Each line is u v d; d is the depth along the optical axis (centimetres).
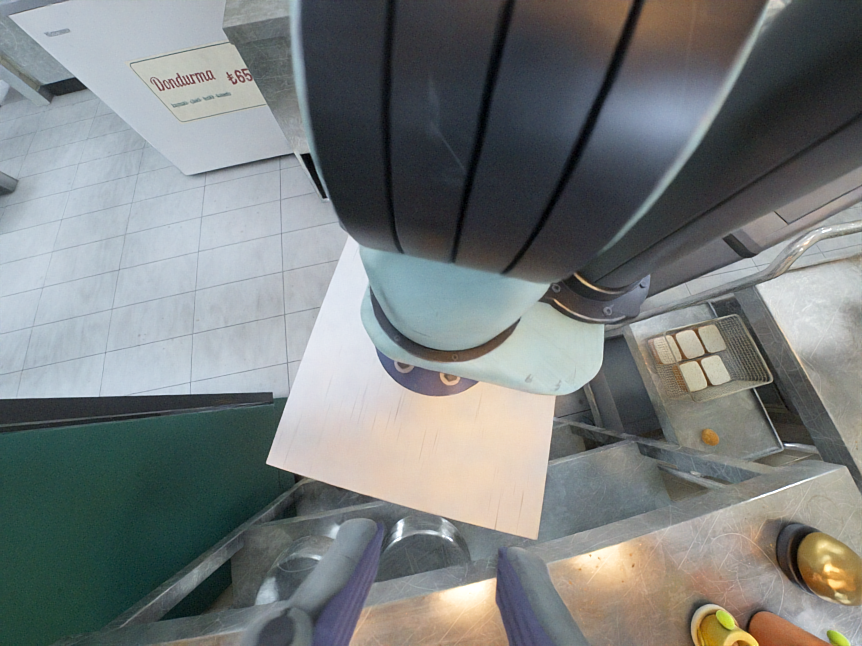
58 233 154.1
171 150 141.9
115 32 92.7
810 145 5.5
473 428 30.9
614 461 62.2
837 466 31.6
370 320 15.7
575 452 92.5
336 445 30.6
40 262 148.0
